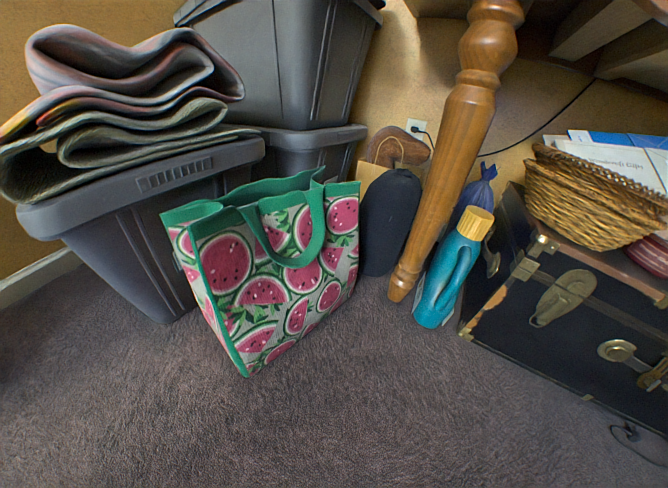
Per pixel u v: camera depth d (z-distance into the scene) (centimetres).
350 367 40.3
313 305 39.1
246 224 30.2
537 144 28.0
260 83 45.7
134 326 42.5
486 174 45.8
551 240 25.5
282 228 34.3
